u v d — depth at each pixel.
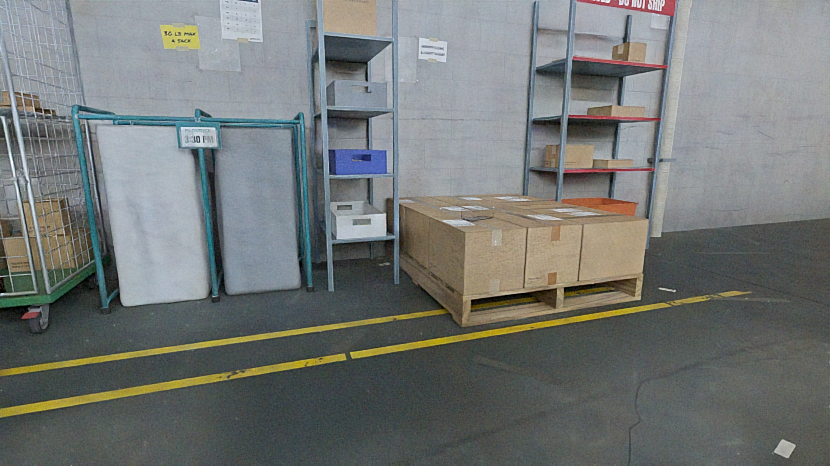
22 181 1.531
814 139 4.308
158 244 1.955
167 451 1.047
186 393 1.293
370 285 2.307
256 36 2.391
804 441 1.096
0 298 1.618
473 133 2.976
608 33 3.201
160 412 1.200
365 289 2.242
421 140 2.854
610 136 3.400
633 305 2.037
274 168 2.092
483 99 2.952
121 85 2.221
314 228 2.720
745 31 3.684
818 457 1.040
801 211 4.470
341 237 2.188
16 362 1.471
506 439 1.097
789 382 1.373
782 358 1.529
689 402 1.262
